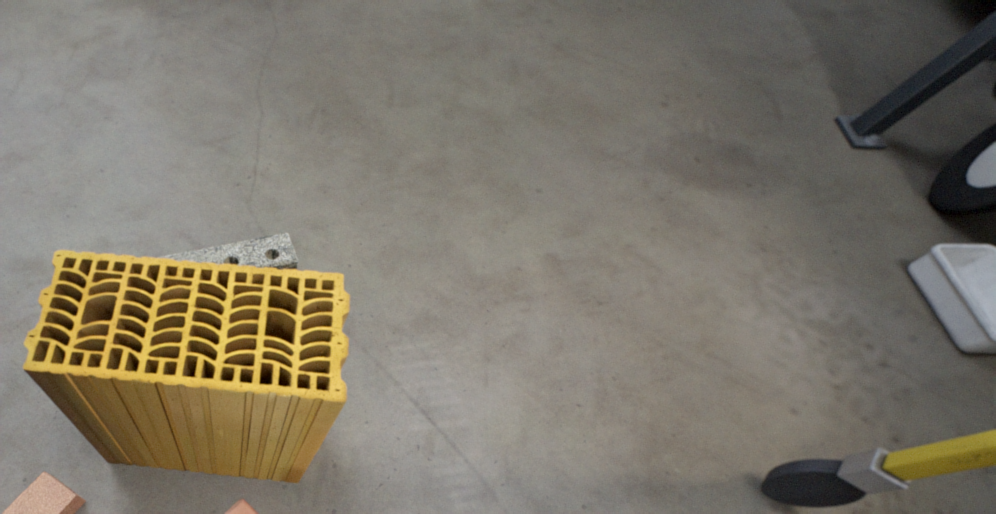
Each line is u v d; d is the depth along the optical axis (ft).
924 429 1.614
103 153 2.123
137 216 1.982
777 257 1.895
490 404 1.652
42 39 2.439
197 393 0.945
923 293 1.818
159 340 0.988
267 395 0.917
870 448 1.588
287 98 2.263
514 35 2.446
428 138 2.157
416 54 2.388
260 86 2.296
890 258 1.893
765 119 2.202
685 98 2.259
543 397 1.662
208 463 1.434
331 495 1.530
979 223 1.961
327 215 1.983
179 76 2.325
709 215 1.980
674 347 1.738
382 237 1.937
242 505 1.125
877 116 2.061
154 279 1.079
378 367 1.708
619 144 2.141
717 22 2.486
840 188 2.037
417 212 1.988
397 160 2.104
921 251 1.906
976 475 1.552
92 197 2.023
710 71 2.334
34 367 0.934
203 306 1.032
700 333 1.761
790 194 2.024
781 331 1.763
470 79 2.314
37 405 1.653
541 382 1.684
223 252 1.629
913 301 1.814
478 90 2.283
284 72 2.336
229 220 1.973
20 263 1.889
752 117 2.208
